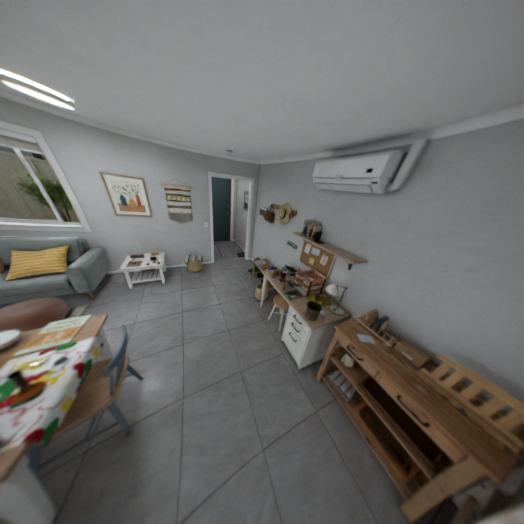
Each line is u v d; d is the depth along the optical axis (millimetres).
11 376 1000
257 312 2780
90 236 3009
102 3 642
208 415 1577
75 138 2510
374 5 506
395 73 721
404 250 1429
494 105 1009
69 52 972
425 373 1222
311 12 521
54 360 1229
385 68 695
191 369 1891
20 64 1323
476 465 989
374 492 1387
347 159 1589
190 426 1514
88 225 2925
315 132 1378
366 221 1671
